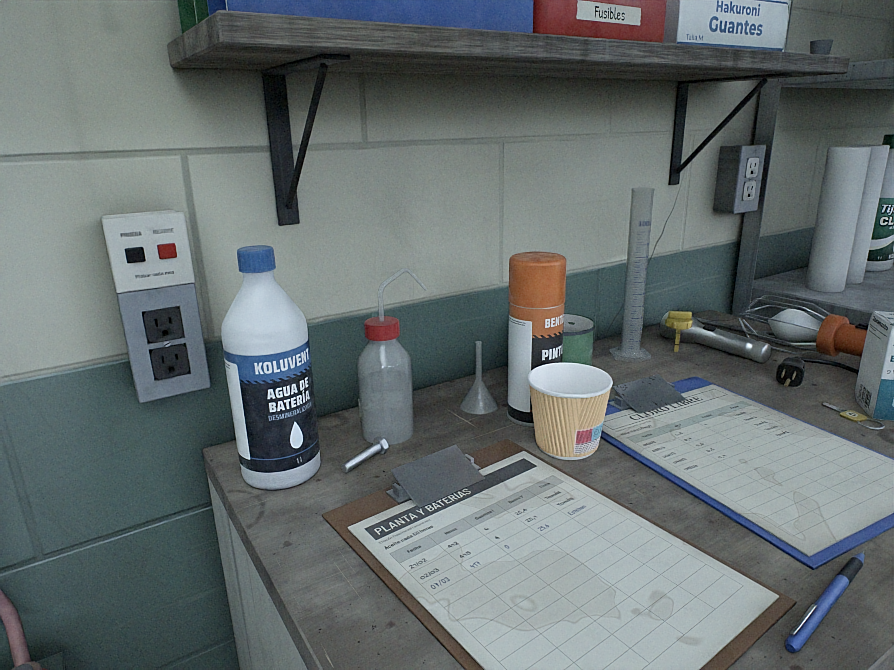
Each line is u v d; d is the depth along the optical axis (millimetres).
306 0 482
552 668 401
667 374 871
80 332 608
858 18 1198
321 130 686
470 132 791
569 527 540
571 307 974
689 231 1086
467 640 424
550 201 894
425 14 535
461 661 410
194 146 620
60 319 596
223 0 512
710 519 554
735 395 790
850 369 850
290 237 698
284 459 599
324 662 415
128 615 710
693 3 729
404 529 542
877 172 1096
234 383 579
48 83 544
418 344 833
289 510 580
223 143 634
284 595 475
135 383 608
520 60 590
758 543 522
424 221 788
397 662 414
